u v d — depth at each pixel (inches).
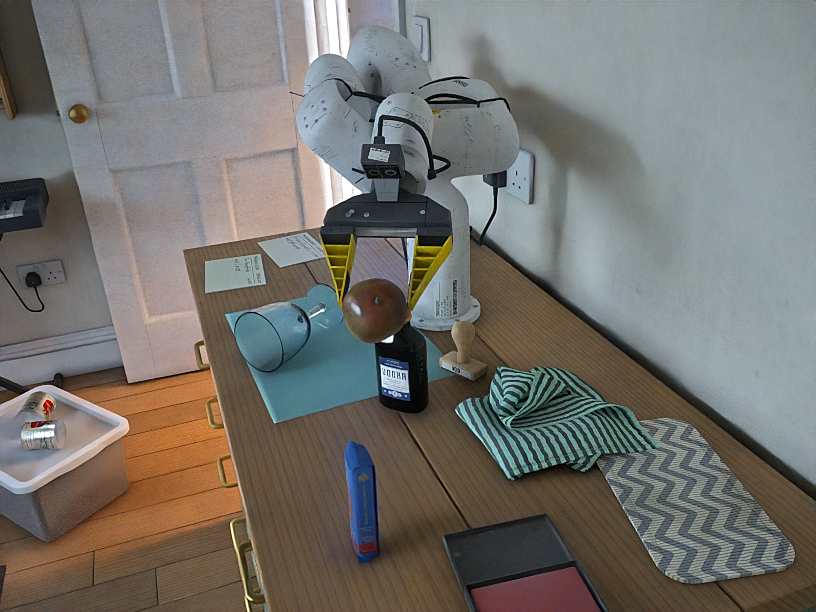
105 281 100.98
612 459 32.37
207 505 84.06
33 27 92.46
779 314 30.89
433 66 61.49
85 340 110.06
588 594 25.35
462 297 44.29
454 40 56.51
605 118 39.90
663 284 37.90
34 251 103.20
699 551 27.37
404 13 65.19
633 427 34.27
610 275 42.39
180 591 72.91
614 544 28.10
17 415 83.73
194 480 88.14
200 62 93.38
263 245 57.97
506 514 29.84
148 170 97.26
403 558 27.98
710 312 34.92
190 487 87.02
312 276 52.60
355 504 26.79
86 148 93.38
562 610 24.80
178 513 83.09
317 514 30.37
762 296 31.60
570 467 32.27
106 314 110.27
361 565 27.76
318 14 97.01
